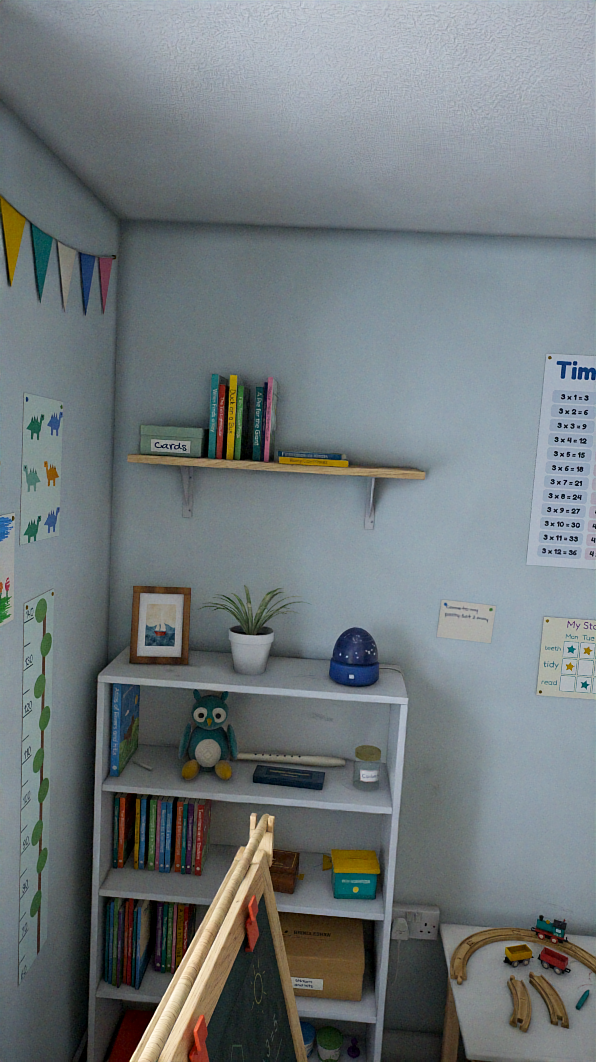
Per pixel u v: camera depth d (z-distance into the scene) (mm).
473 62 1092
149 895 1930
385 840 1999
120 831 2021
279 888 1964
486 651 2095
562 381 1997
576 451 2016
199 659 2043
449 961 2008
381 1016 1931
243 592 2114
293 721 2125
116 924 1970
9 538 1448
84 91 1259
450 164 1489
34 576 1586
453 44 1046
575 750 2113
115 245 1988
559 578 2060
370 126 1332
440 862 2173
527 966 2006
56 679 1755
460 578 2075
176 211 1911
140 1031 2158
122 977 2012
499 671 2099
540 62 1081
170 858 2023
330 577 2095
